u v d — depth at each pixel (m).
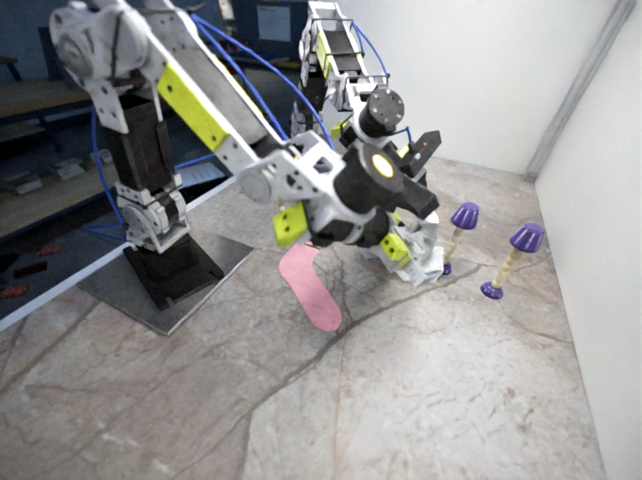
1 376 0.410
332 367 0.439
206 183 2.191
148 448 0.351
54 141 3.016
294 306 0.525
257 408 0.390
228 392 0.405
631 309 0.391
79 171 2.198
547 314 0.533
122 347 0.451
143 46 0.268
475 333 0.495
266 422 0.378
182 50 0.293
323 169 0.355
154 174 0.427
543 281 0.599
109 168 2.297
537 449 0.366
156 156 0.418
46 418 0.372
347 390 0.413
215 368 0.431
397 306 0.534
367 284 0.574
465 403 0.405
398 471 0.343
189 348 0.454
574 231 0.602
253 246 0.651
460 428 0.381
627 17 0.685
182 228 0.538
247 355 0.449
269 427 0.373
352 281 0.579
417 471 0.343
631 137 0.516
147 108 0.375
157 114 0.392
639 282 0.392
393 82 1.011
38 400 0.388
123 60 0.281
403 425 0.381
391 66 0.985
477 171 1.007
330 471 0.340
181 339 0.466
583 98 0.783
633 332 0.375
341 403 0.399
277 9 3.055
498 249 0.675
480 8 0.808
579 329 0.483
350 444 0.362
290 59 3.135
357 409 0.394
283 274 0.583
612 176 0.534
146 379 0.415
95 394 0.396
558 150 0.837
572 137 0.770
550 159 0.876
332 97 0.528
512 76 0.862
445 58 0.908
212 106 0.291
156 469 0.336
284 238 0.342
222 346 0.459
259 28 3.251
